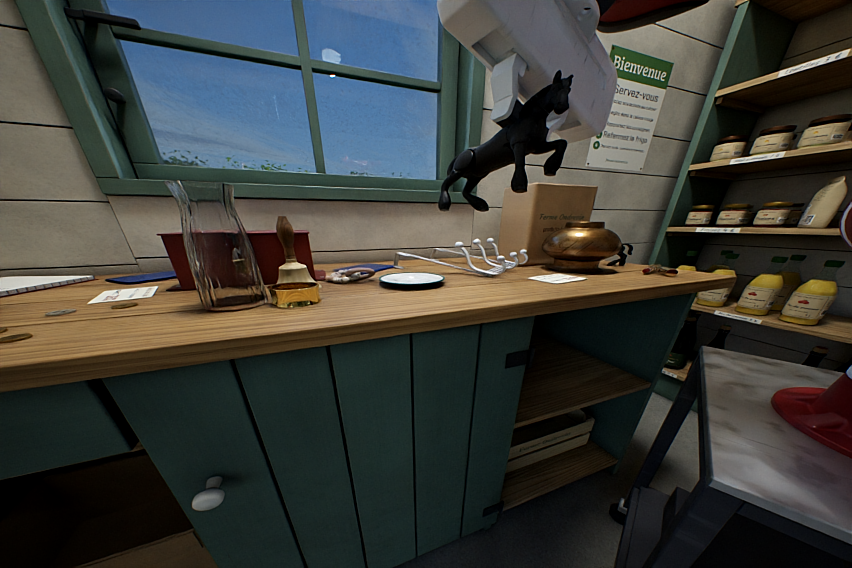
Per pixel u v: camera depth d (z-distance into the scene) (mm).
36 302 432
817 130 859
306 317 360
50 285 526
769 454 304
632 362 832
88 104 545
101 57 574
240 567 473
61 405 286
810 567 487
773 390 420
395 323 360
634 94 974
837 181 862
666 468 989
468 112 806
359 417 433
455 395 491
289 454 415
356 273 571
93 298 455
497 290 501
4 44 492
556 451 934
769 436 330
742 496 266
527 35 200
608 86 271
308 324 335
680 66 995
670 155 1148
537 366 885
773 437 329
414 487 569
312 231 787
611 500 875
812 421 337
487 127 843
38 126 542
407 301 432
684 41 961
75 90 532
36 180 569
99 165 583
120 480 733
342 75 736
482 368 487
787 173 1117
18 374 245
